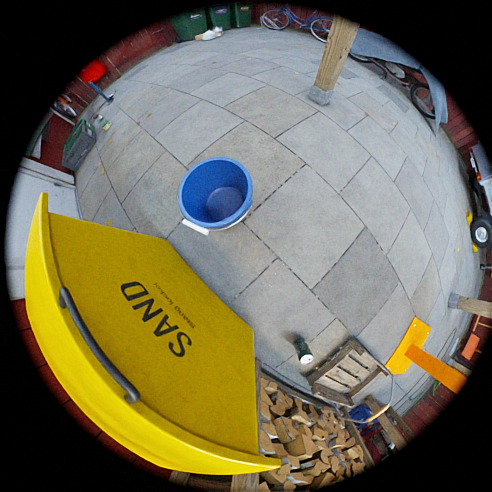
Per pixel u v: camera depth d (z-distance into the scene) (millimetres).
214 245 670
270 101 670
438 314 614
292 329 657
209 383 225
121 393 76
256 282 663
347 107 655
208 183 589
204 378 229
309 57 666
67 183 598
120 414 60
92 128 694
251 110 672
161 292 359
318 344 652
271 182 665
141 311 248
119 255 300
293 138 664
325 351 650
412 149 636
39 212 73
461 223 602
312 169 662
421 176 635
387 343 635
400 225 642
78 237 187
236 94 677
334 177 657
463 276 593
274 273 662
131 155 693
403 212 642
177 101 690
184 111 686
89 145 672
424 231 634
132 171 690
